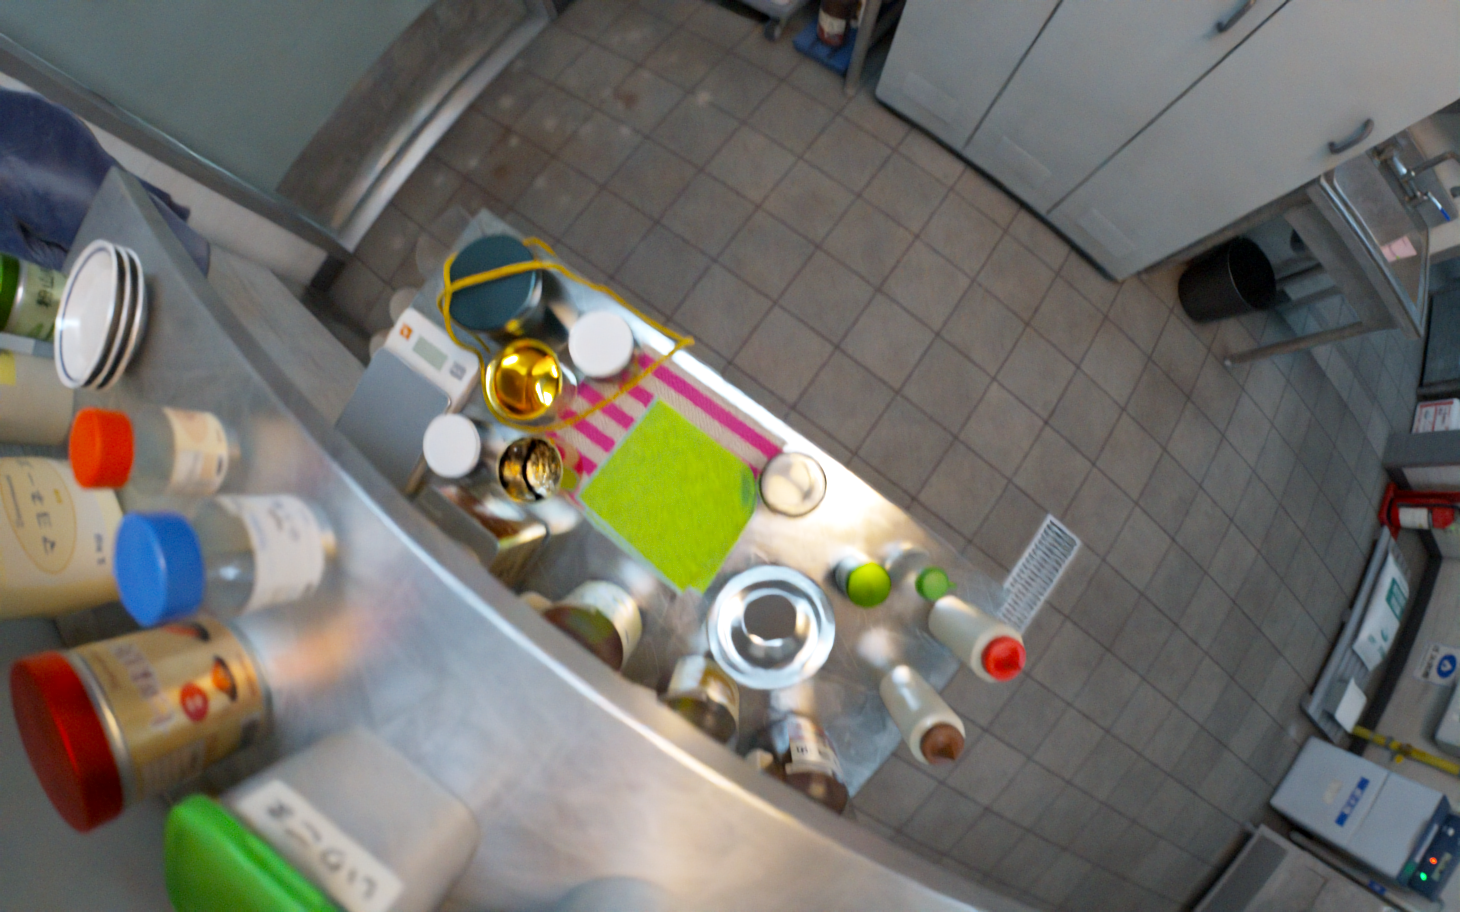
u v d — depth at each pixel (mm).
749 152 1573
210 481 203
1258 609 1508
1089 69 941
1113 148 1086
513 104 1584
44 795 105
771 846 216
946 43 1152
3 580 115
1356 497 1525
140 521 124
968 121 1360
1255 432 1536
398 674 219
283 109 1062
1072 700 1499
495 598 233
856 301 1552
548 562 727
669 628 723
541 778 217
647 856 215
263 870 109
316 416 246
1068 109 1085
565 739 218
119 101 603
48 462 173
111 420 145
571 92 1585
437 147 1577
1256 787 1472
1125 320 1552
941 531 1524
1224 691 1495
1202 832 1467
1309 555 1515
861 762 714
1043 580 1566
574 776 217
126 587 123
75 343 197
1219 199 958
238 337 239
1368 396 1544
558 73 1589
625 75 1587
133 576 123
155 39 593
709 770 219
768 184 1568
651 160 1572
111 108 579
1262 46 586
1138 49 807
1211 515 1524
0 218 255
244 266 1106
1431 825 670
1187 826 1470
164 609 124
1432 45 286
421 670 219
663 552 718
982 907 219
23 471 149
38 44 317
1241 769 1478
